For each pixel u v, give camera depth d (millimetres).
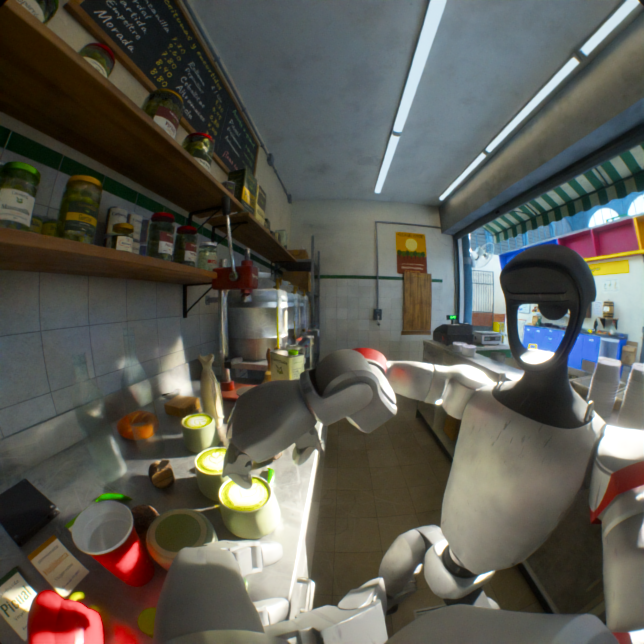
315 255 2982
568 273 118
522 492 130
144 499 234
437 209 2779
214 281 723
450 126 1157
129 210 483
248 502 235
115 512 130
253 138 1303
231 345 1086
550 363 146
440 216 2752
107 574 80
